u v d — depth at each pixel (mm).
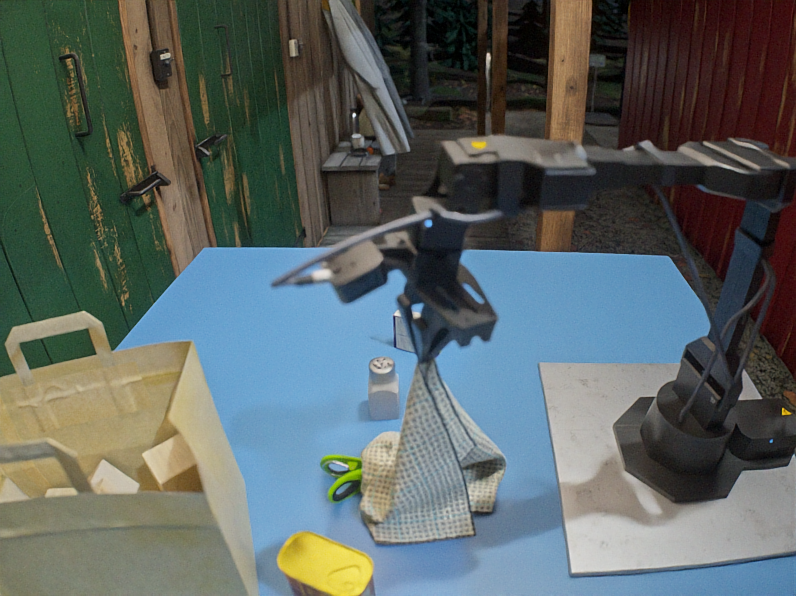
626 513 583
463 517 608
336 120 3554
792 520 523
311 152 2961
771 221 458
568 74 1161
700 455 589
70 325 504
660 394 655
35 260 893
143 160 1272
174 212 1479
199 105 1561
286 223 2527
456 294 467
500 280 1126
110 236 1150
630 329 942
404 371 875
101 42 1028
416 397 541
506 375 852
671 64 3148
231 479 575
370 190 3266
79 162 1012
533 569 541
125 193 1187
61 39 892
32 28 800
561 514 605
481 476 664
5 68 751
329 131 3369
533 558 554
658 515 573
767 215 457
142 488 630
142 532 389
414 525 606
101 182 1099
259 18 1989
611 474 641
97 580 406
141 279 1296
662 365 828
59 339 970
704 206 2806
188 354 528
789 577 464
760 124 2114
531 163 375
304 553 495
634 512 583
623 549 539
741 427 616
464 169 381
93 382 542
